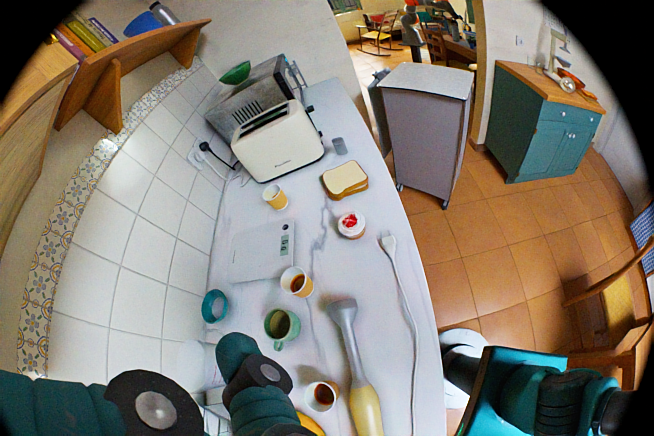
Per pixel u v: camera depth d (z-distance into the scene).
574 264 0.708
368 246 0.479
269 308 0.522
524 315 0.848
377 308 0.422
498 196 1.150
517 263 0.965
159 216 0.503
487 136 1.129
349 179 0.538
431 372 0.332
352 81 0.938
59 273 0.214
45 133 0.093
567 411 0.093
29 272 0.142
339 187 0.541
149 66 0.404
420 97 0.702
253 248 0.591
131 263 0.400
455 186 1.324
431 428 0.286
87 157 0.271
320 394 0.381
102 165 0.318
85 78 0.125
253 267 0.566
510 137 0.854
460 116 0.650
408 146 1.050
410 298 0.402
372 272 0.454
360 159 0.585
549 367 0.197
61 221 0.222
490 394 0.317
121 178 0.380
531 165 0.837
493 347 0.359
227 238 0.683
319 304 0.475
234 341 0.079
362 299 0.441
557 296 0.745
